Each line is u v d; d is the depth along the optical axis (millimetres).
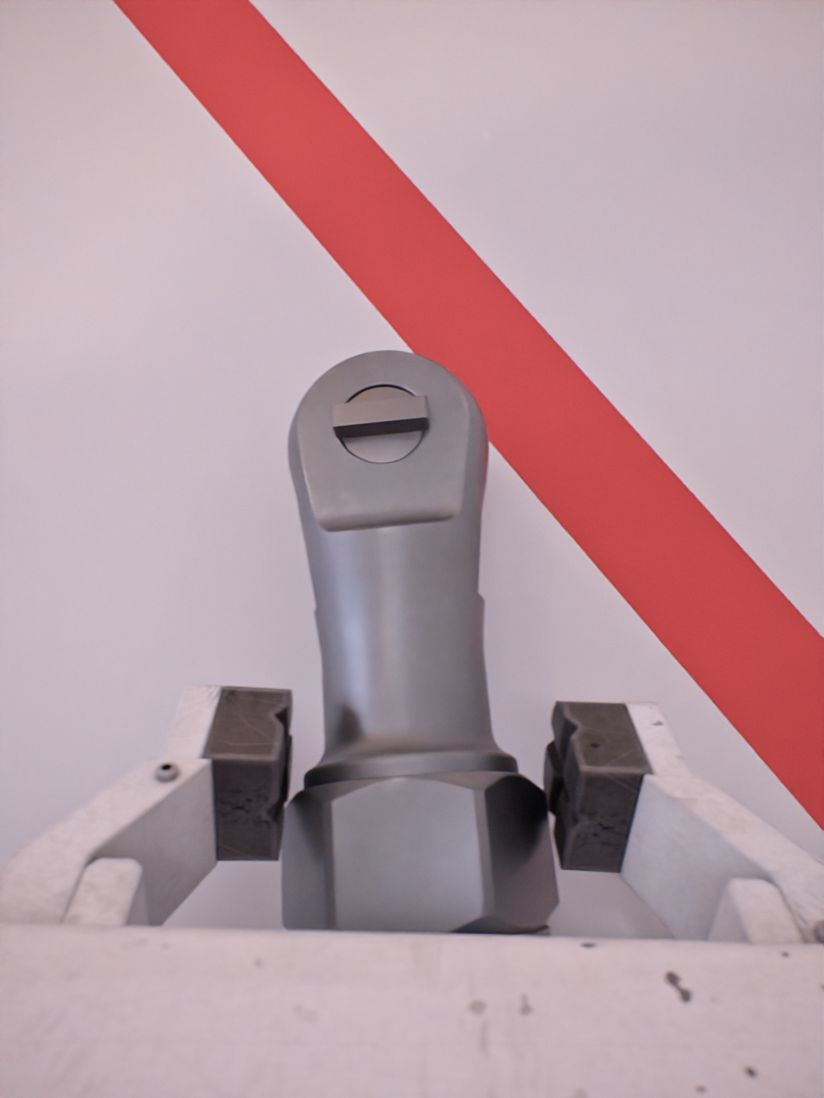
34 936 70
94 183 175
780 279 185
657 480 167
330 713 123
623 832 110
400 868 104
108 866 86
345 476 133
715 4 209
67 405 160
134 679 146
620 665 155
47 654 146
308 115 186
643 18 205
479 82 194
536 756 148
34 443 157
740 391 175
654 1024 66
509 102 193
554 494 164
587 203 186
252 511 157
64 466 156
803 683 157
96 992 65
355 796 108
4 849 136
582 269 181
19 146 176
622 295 180
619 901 142
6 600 148
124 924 80
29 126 178
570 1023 66
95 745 142
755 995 69
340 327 171
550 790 121
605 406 171
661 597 160
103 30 188
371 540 124
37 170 175
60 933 71
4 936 70
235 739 106
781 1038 66
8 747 140
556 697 152
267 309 170
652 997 68
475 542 131
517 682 152
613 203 187
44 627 147
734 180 192
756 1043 65
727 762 151
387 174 183
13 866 85
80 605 149
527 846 113
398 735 115
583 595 158
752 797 150
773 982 70
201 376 164
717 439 171
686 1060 64
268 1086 60
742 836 96
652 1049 64
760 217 190
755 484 169
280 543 156
